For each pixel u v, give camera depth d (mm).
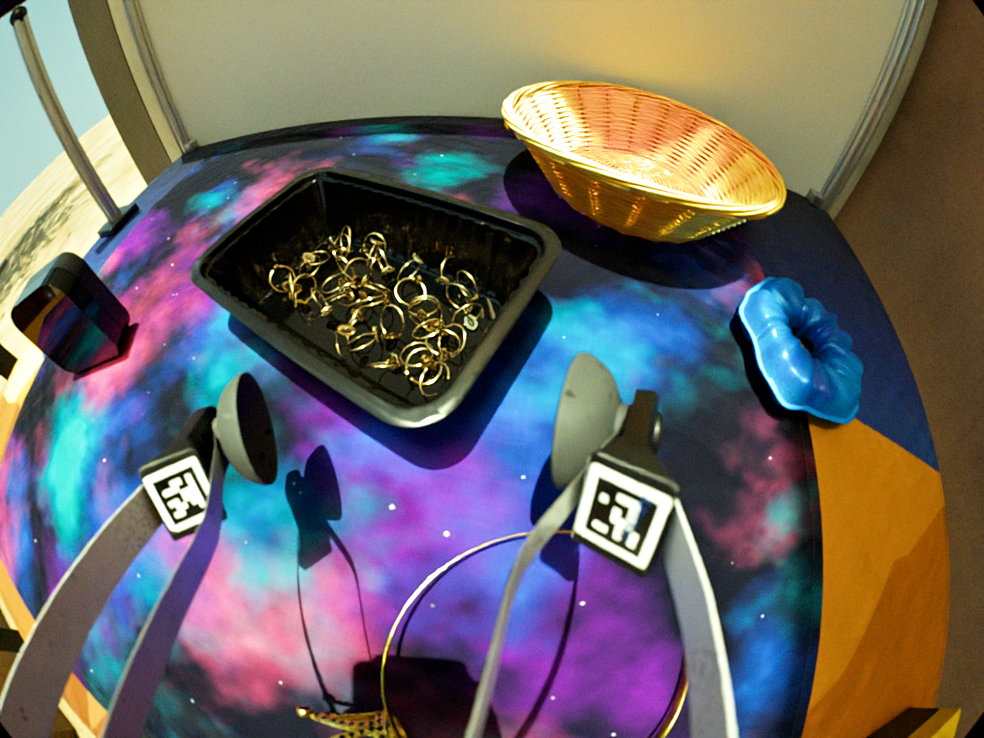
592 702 104
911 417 167
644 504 60
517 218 183
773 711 84
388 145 336
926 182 184
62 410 165
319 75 336
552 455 84
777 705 86
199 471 74
